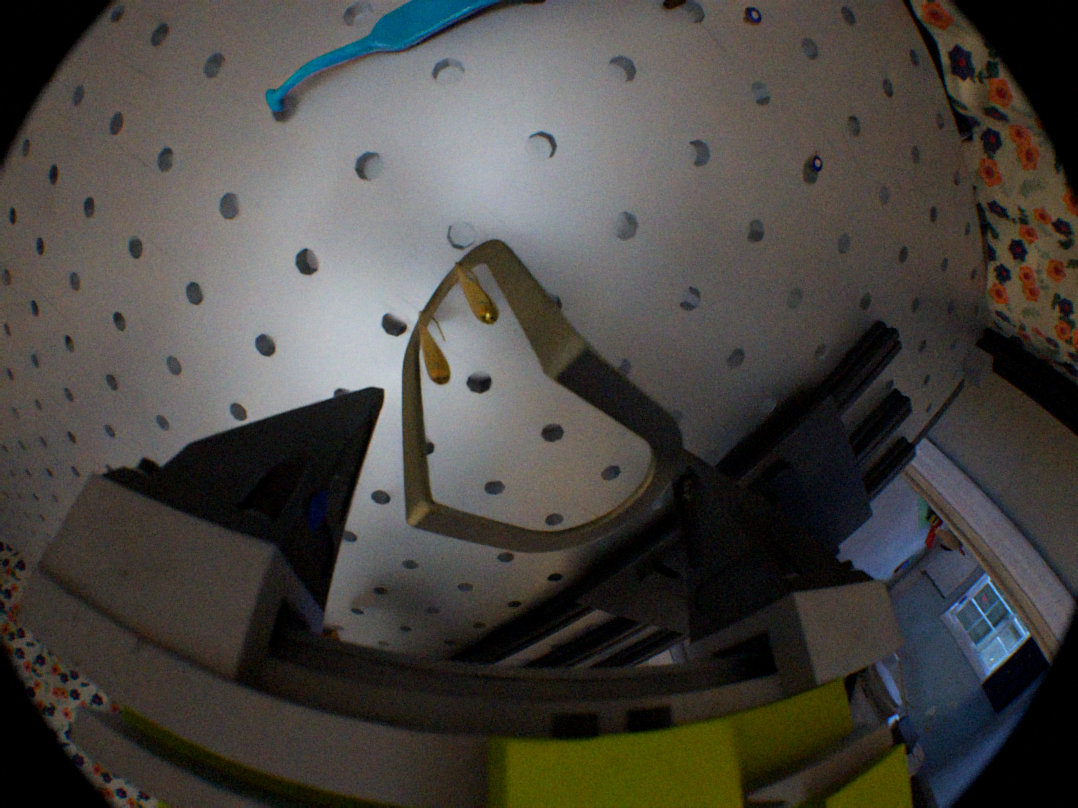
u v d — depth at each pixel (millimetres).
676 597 263
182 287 139
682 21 105
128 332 142
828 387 209
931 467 623
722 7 100
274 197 129
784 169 144
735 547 82
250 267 143
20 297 103
